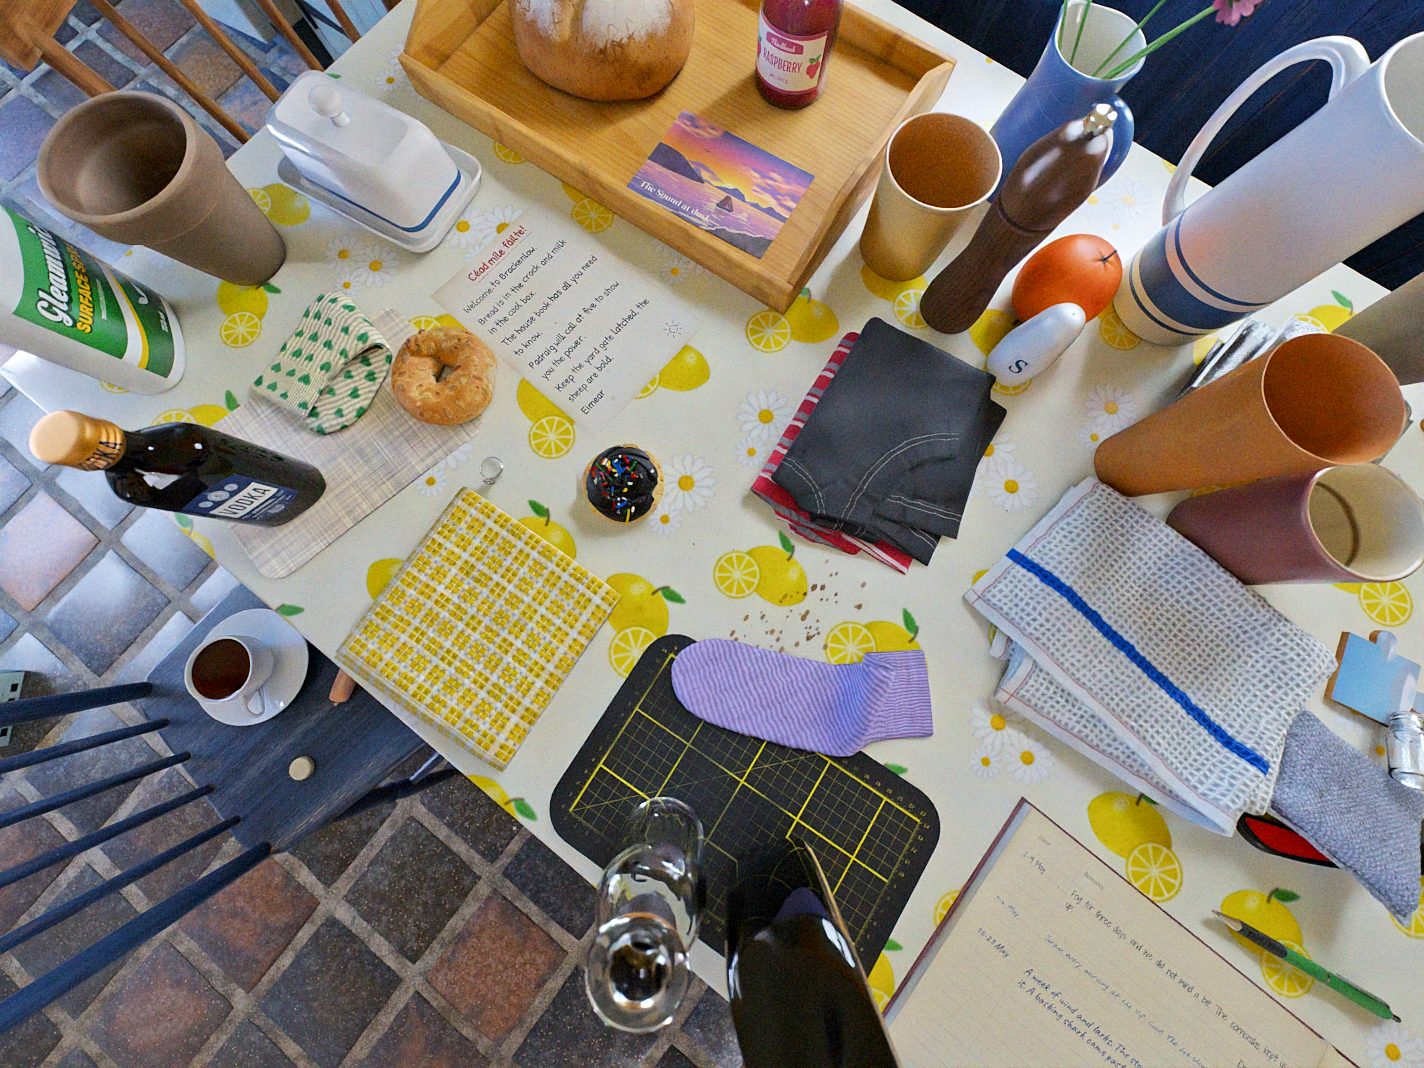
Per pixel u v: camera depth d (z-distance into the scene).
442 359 0.387
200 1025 0.976
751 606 0.373
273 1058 0.967
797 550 0.380
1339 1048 0.325
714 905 0.335
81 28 1.396
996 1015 0.319
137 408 0.398
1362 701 0.358
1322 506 0.333
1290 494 0.300
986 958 0.324
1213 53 0.639
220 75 1.368
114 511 1.154
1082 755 0.356
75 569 1.132
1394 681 0.361
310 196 0.414
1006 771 0.354
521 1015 0.981
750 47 0.453
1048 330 0.341
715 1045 0.974
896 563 0.376
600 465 0.370
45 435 0.245
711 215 0.421
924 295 0.405
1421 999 0.330
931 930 0.336
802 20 0.373
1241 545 0.326
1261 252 0.316
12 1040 0.970
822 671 0.360
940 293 0.383
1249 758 0.325
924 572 0.378
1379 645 0.365
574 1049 0.972
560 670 0.357
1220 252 0.332
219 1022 0.977
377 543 0.380
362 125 0.377
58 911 0.466
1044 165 0.271
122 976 0.992
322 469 0.387
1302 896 0.340
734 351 0.409
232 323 0.411
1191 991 0.321
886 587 0.376
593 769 0.349
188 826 1.038
